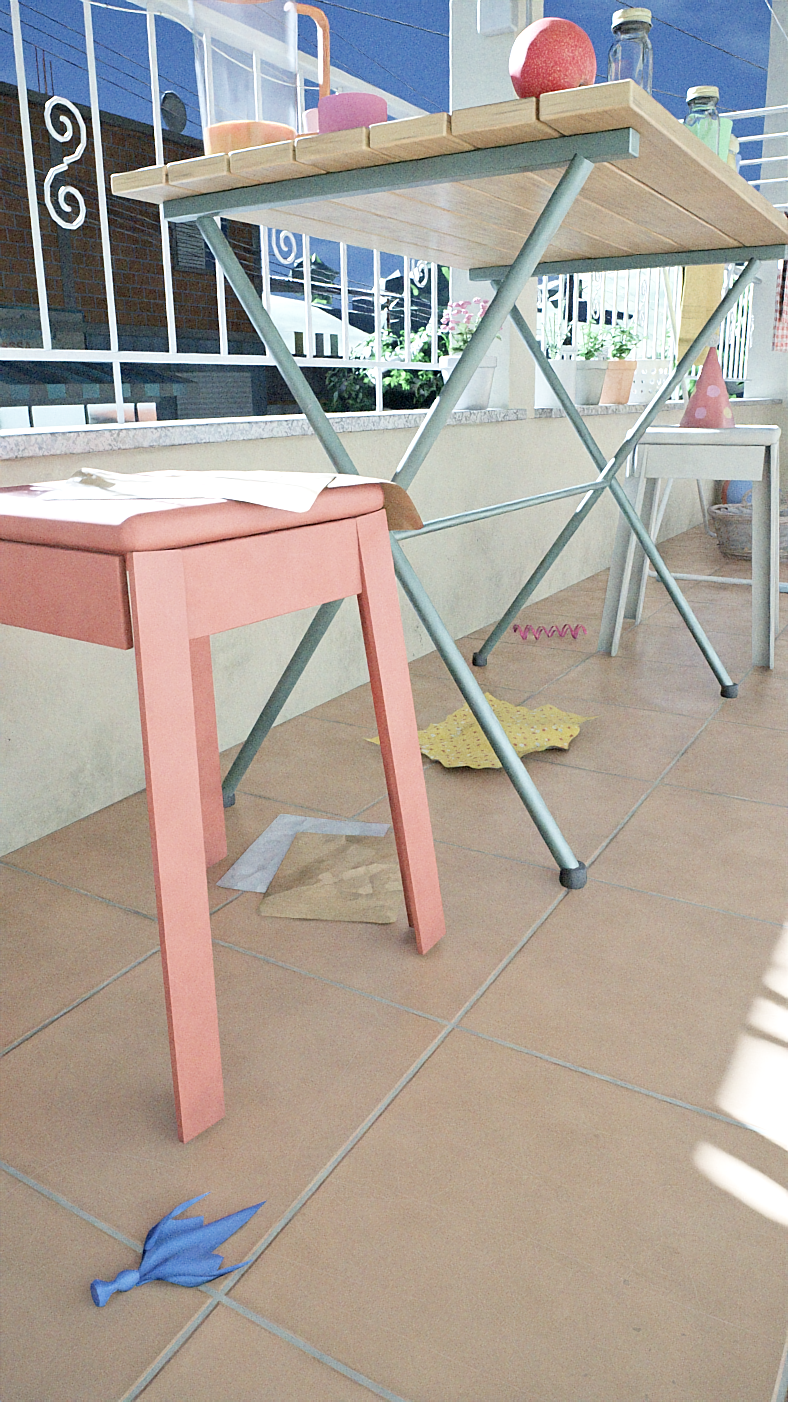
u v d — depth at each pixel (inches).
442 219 46.54
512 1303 21.42
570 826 45.56
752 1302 21.24
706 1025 30.96
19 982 33.89
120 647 24.28
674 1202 24.08
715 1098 27.69
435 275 78.18
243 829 45.84
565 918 37.57
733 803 47.72
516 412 80.13
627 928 36.76
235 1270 22.39
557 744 55.79
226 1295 21.73
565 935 36.38
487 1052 29.94
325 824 46.12
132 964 34.94
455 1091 28.26
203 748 39.78
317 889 39.91
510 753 39.90
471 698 39.98
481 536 81.79
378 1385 19.61
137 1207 24.22
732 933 36.23
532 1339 20.55
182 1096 25.76
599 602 93.93
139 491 27.13
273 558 27.08
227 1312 21.31
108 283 49.73
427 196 41.04
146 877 41.35
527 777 39.95
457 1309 21.31
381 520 30.86
